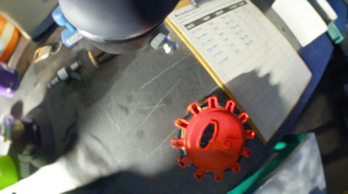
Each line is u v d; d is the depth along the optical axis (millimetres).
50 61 198
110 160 165
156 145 180
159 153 177
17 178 105
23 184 107
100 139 172
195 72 220
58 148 155
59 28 224
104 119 183
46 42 210
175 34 239
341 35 309
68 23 175
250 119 200
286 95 220
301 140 207
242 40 246
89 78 198
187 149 154
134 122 187
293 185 160
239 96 210
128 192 152
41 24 197
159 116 193
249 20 267
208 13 259
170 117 195
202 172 148
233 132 164
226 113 172
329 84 1373
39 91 178
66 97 184
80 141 166
